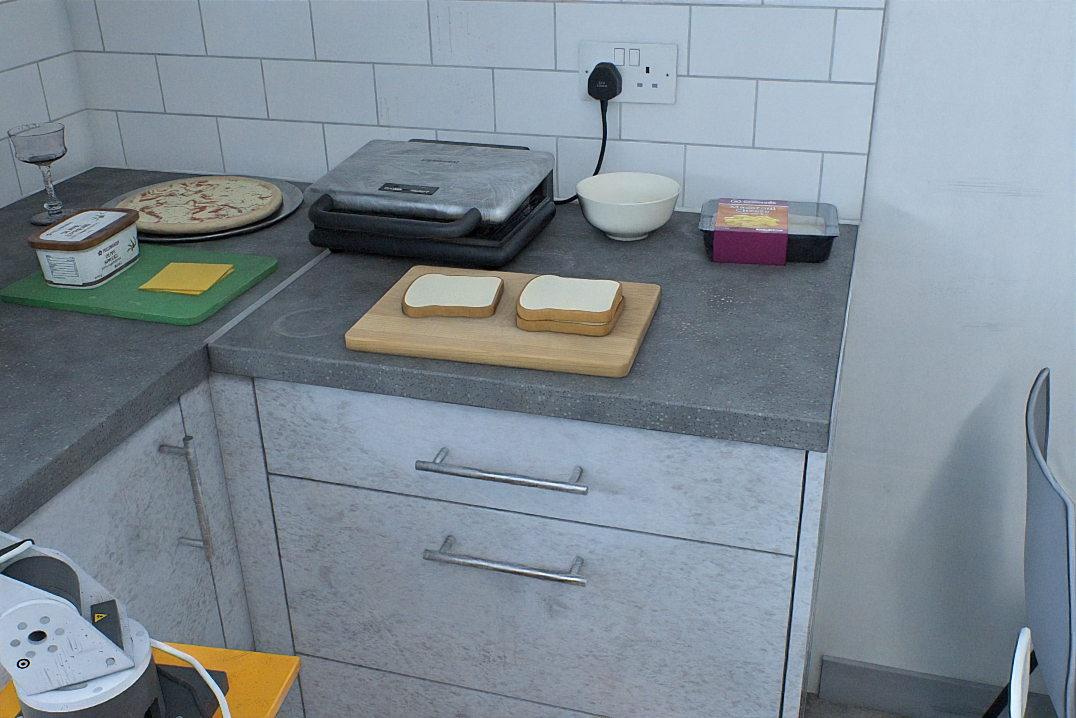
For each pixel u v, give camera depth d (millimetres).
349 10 1703
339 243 1508
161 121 1893
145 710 801
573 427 1204
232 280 1427
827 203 1546
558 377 1184
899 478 1775
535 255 1515
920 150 1546
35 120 1815
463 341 1229
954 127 1520
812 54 1527
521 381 1177
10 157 1772
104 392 1176
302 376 1258
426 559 1295
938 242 1594
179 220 1635
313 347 1265
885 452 1763
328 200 1475
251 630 1503
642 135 1649
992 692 1880
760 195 1635
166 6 1794
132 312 1344
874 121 1548
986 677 1888
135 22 1824
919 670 1923
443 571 1352
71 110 1893
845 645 1947
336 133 1802
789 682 1267
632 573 1267
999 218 1554
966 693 1897
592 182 1606
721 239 1459
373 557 1377
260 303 1383
